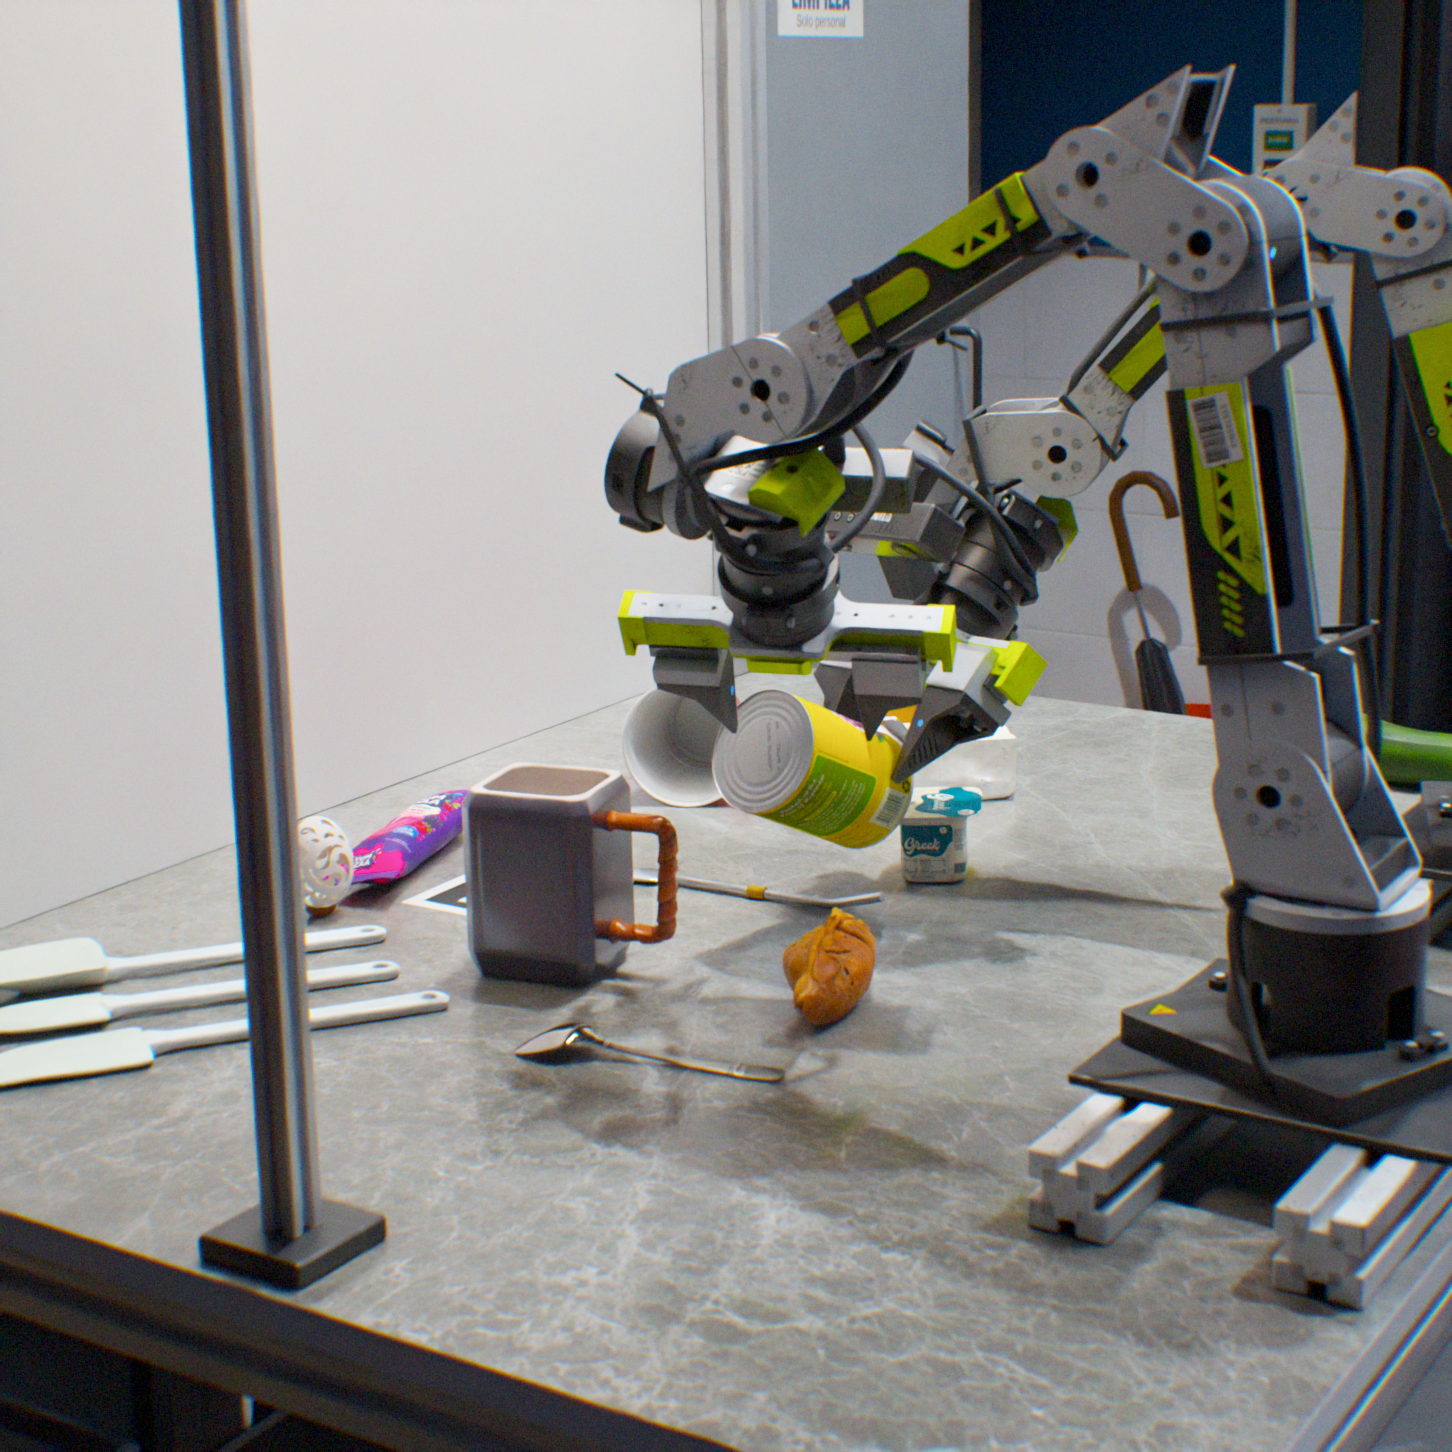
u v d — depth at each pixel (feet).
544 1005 4.640
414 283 5.977
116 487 5.242
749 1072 4.289
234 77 3.284
